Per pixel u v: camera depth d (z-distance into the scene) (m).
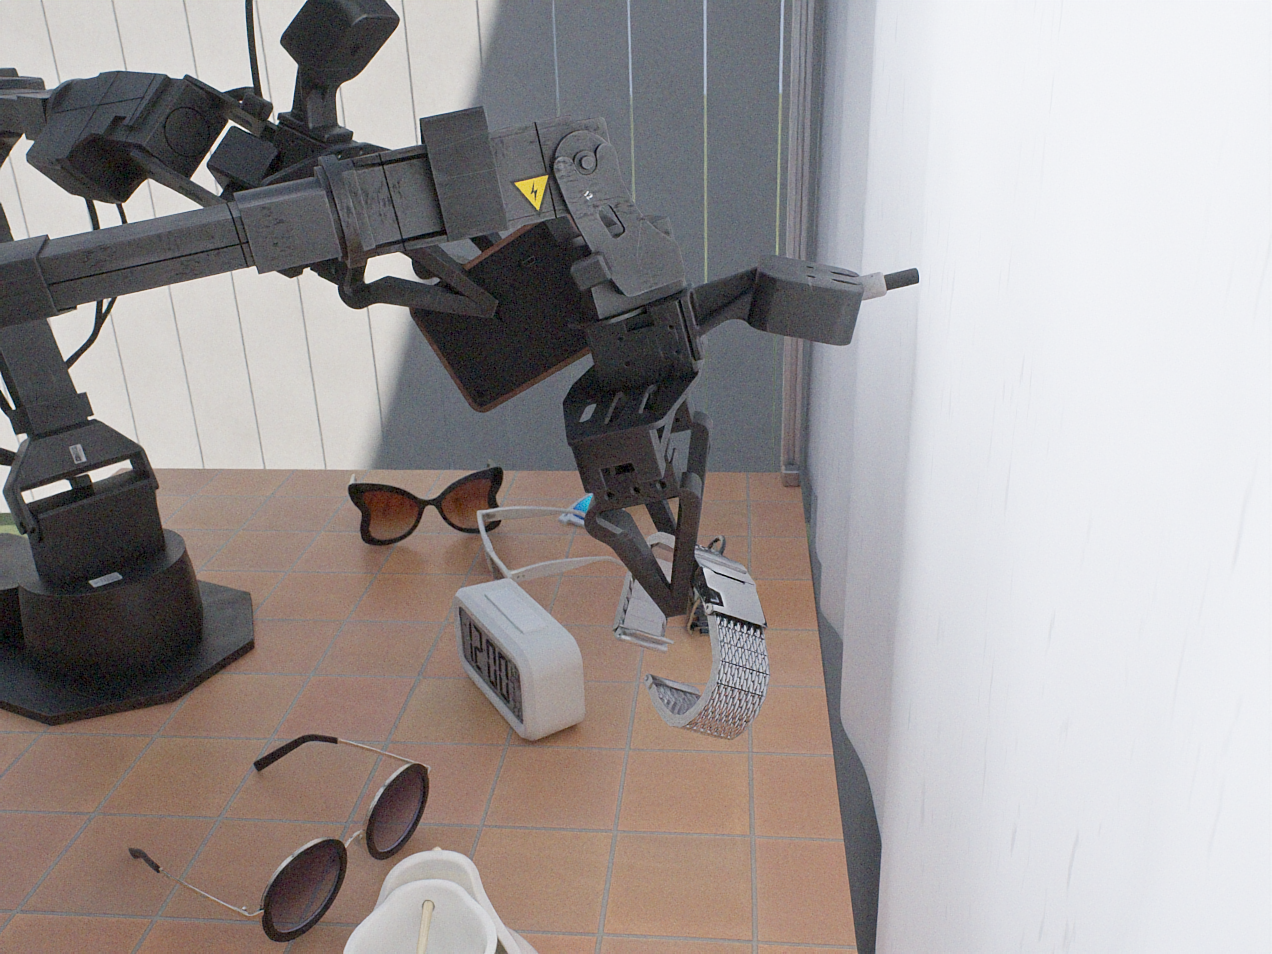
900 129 0.601
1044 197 0.296
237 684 0.878
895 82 0.609
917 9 0.549
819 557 1.042
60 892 0.675
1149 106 0.223
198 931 0.643
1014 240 0.334
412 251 0.562
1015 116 0.334
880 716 0.692
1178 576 0.213
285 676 0.887
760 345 2.535
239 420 2.732
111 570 0.883
